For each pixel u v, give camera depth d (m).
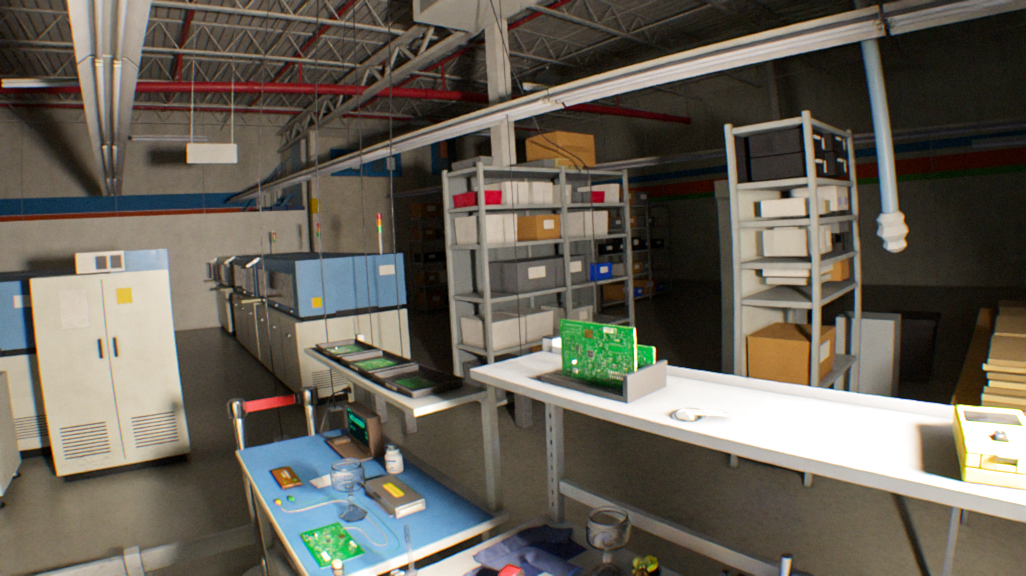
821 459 0.586
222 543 2.366
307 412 2.425
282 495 1.552
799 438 0.660
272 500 1.513
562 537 1.269
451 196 5.286
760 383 0.888
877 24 2.250
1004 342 1.540
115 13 1.836
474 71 12.236
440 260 11.771
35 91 6.613
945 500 0.458
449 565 1.181
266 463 1.802
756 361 3.175
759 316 3.432
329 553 1.226
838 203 3.226
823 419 0.709
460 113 16.734
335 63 9.202
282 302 5.607
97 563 1.985
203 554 2.298
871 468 0.536
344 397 5.380
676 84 13.631
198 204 13.236
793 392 0.834
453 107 15.872
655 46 9.139
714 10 8.633
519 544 1.257
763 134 3.104
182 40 7.455
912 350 4.137
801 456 0.607
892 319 3.563
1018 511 0.397
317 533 1.325
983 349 2.292
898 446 0.574
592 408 0.928
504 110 4.307
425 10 5.197
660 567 1.025
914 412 0.662
